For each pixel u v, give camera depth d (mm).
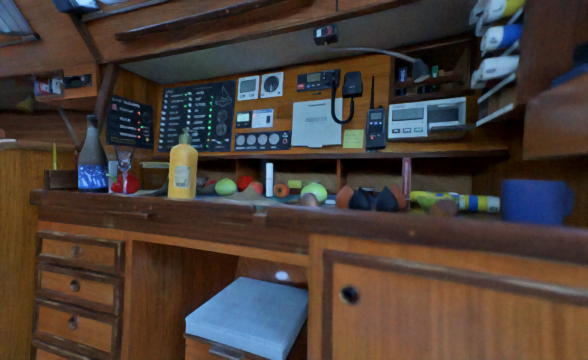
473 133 813
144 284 794
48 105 1955
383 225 470
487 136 799
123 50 1063
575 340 389
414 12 742
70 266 847
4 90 1636
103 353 769
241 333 680
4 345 868
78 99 1217
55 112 2042
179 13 902
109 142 1120
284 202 804
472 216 607
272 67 1110
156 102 1341
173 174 744
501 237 407
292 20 795
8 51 1284
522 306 407
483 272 429
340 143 941
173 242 692
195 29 913
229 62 1071
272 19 812
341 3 733
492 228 411
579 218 518
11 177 856
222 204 606
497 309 418
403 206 651
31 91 1428
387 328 478
